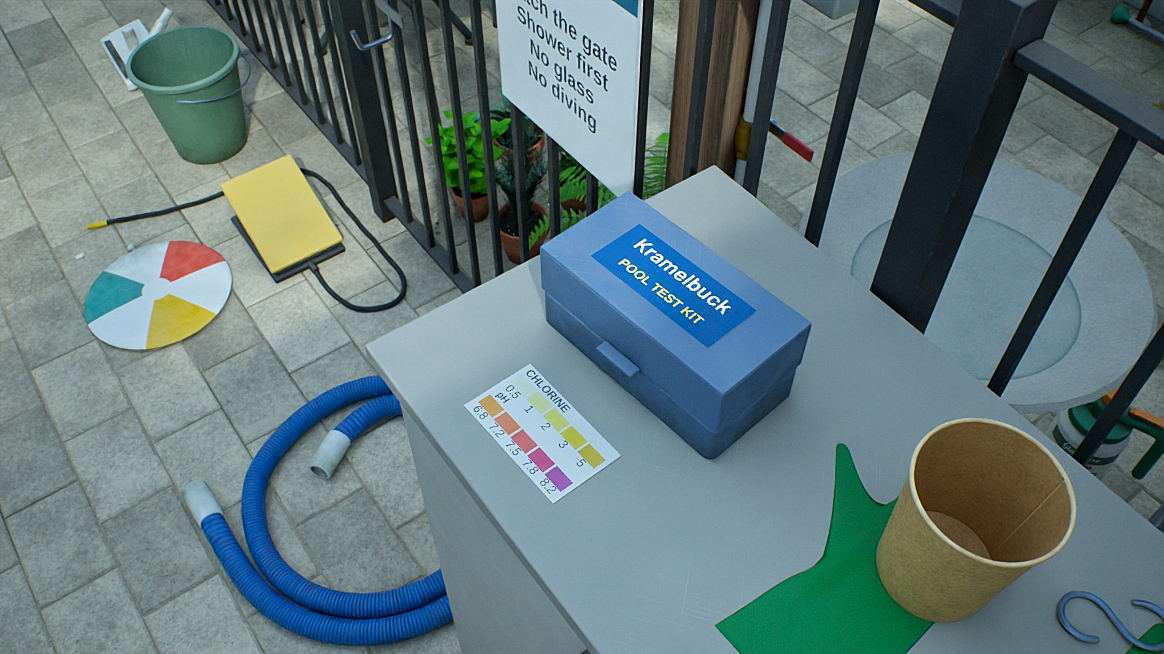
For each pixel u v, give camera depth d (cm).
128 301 216.7
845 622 75.3
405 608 170.2
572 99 133.2
